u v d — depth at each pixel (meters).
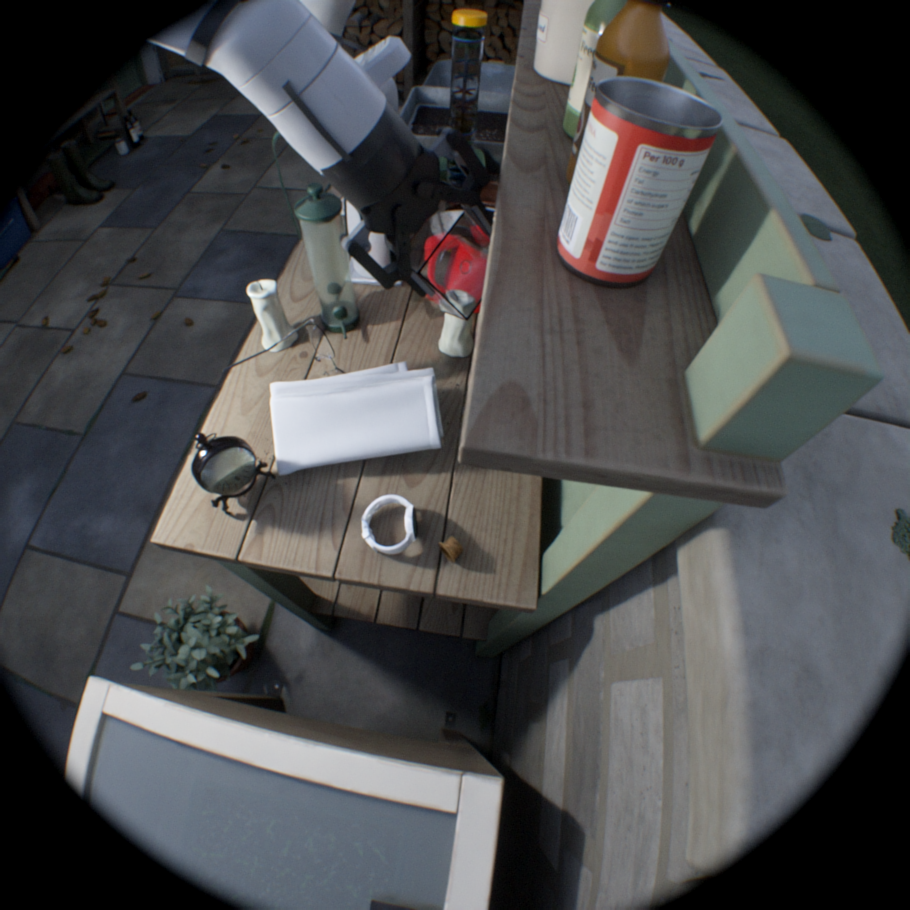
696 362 0.243
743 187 0.259
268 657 1.255
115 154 2.822
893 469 0.322
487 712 1.206
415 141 0.320
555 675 0.702
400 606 1.082
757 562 0.279
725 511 0.298
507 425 0.235
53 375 1.751
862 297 0.446
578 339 0.270
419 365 0.725
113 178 2.625
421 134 1.082
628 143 0.218
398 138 0.303
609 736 0.453
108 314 1.946
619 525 0.333
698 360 0.241
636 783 0.365
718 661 0.259
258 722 0.566
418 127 1.105
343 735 0.623
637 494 0.303
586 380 0.253
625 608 0.474
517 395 0.246
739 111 0.723
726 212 0.280
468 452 0.231
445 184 0.378
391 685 1.234
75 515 1.438
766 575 0.274
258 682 1.218
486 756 1.149
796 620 0.259
